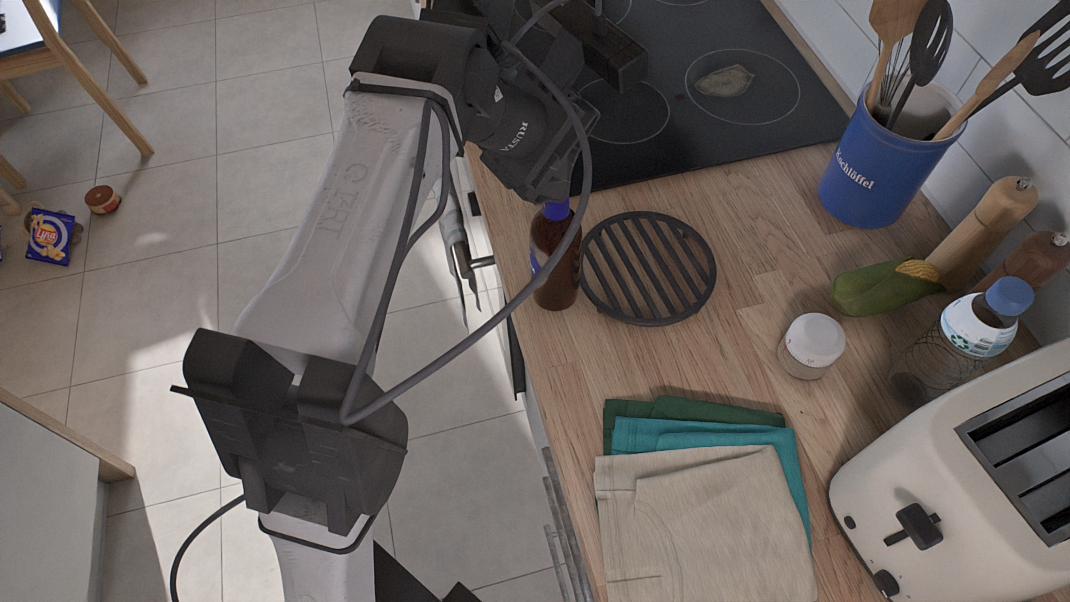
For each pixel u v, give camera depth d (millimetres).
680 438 703
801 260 857
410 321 1876
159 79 2450
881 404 748
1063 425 606
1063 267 655
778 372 771
